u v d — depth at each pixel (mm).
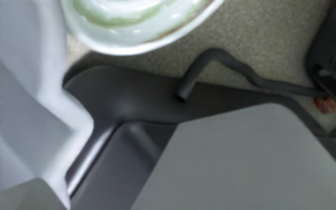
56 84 157
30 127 184
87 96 285
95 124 278
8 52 163
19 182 204
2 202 99
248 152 79
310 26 394
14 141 188
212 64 363
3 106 191
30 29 150
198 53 349
